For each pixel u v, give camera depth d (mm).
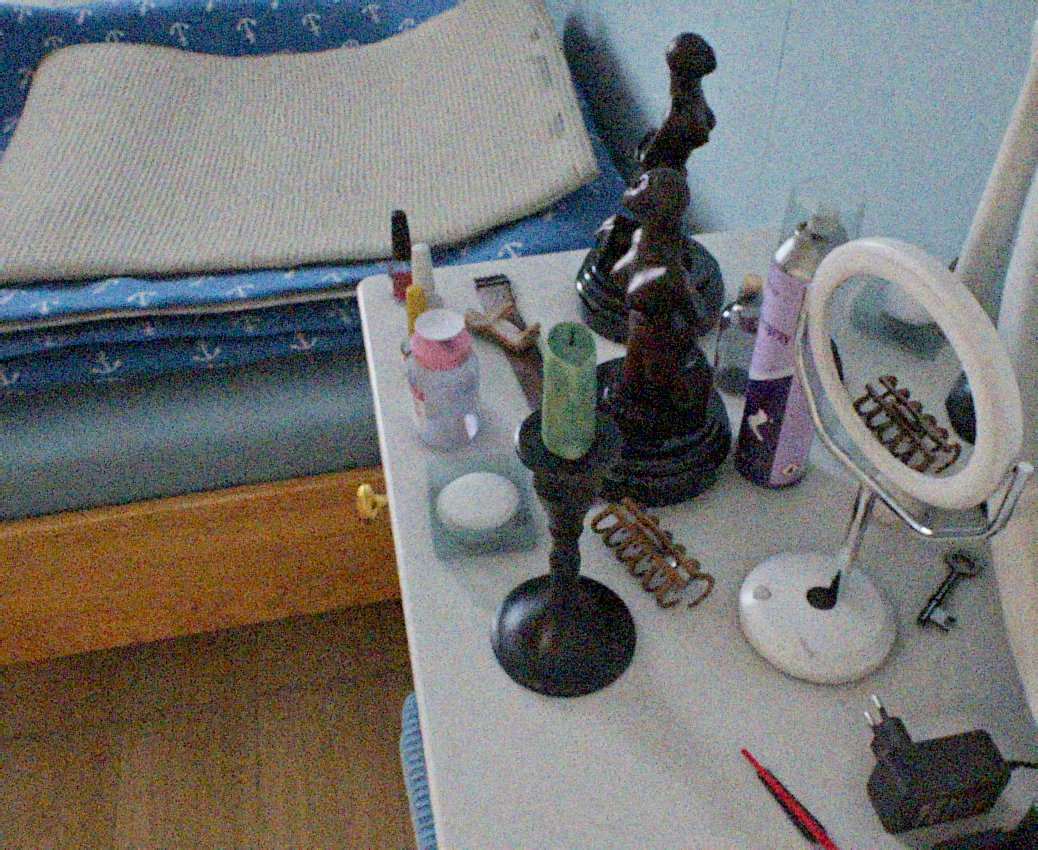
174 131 1542
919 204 799
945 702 631
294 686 1524
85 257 1261
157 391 1206
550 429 531
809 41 939
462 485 736
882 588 695
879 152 846
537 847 568
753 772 599
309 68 1677
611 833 573
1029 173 556
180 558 1250
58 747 1456
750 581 681
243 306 1193
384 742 1455
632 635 661
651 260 641
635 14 1439
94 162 1439
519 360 874
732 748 610
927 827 574
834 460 785
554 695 634
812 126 958
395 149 1480
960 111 729
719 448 754
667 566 670
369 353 888
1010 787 590
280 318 1204
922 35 761
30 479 1154
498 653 653
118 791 1406
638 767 602
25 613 1259
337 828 1365
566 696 634
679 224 634
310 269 1247
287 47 1716
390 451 797
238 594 1315
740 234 1017
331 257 1250
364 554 1313
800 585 669
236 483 1222
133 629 1319
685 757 606
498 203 1281
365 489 853
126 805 1392
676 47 771
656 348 693
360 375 1224
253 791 1404
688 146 814
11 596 1235
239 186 1440
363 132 1540
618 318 876
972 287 605
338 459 1228
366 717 1485
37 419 1174
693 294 685
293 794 1400
